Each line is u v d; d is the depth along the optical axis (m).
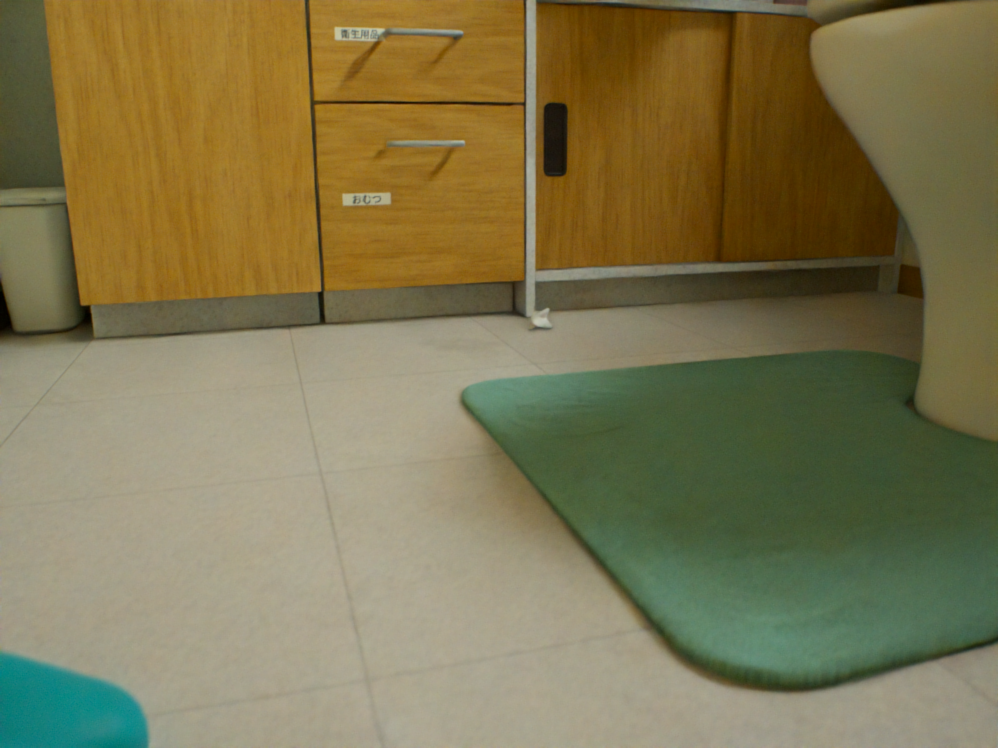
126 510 0.631
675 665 0.435
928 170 0.687
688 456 0.714
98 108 1.114
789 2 1.433
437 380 0.995
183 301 1.267
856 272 1.602
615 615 0.484
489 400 0.881
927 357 0.820
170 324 1.270
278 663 0.439
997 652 0.438
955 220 0.707
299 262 1.248
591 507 0.612
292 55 1.170
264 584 0.521
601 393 0.904
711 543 0.553
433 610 0.491
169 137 1.150
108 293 1.179
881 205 1.534
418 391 0.949
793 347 1.151
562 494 0.636
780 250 1.494
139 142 1.140
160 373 1.036
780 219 1.477
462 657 0.444
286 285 1.251
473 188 1.297
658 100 1.368
